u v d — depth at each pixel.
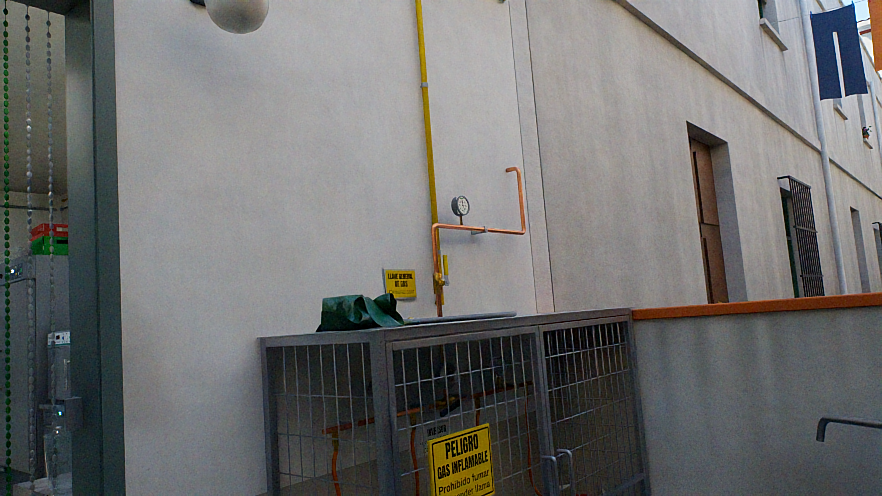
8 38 3.066
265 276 1.757
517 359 2.632
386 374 1.438
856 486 2.019
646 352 2.469
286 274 1.811
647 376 2.463
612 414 2.550
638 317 2.473
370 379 2.003
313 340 1.571
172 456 1.500
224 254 1.670
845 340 2.050
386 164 2.181
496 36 2.821
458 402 2.137
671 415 2.400
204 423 1.570
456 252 2.413
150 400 1.478
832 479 2.061
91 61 1.470
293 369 1.789
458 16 2.618
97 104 1.462
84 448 1.430
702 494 2.319
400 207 2.207
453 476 1.563
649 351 2.461
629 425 2.356
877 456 1.986
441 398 2.245
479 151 2.611
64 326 4.982
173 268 1.560
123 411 1.422
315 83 1.983
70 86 1.546
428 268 2.279
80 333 1.463
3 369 5.102
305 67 1.960
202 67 1.689
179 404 1.529
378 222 2.117
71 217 1.517
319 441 1.825
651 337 2.458
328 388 1.873
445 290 2.336
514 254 2.713
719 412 2.290
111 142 1.476
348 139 2.060
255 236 1.749
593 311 2.230
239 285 1.692
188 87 1.651
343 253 1.983
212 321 1.620
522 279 2.736
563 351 2.700
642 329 2.482
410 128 2.300
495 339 2.533
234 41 1.776
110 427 1.397
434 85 2.438
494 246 2.608
